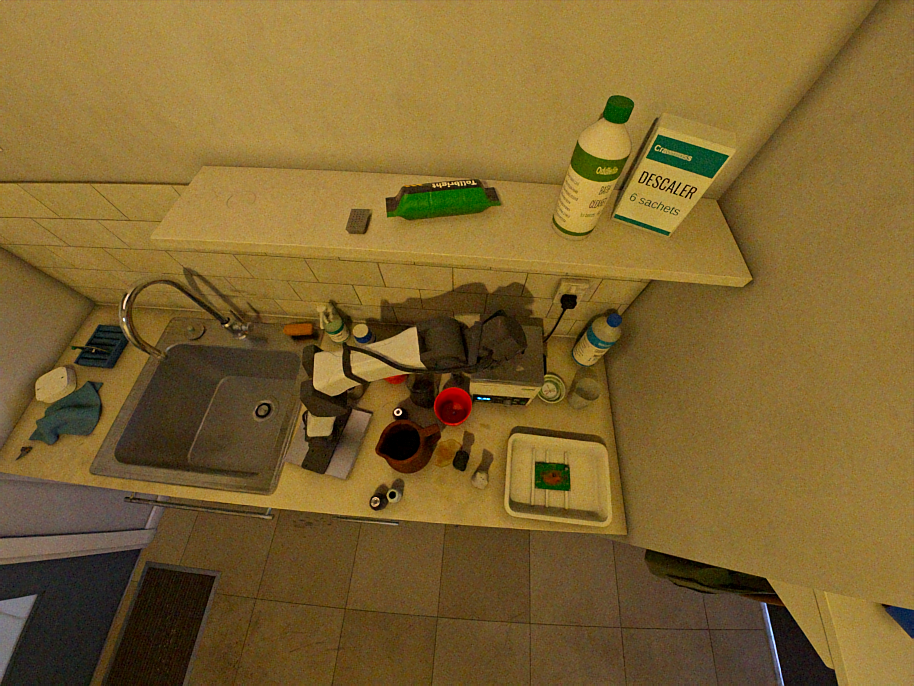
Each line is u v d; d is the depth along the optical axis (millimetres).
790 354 408
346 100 456
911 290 284
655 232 501
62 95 454
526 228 504
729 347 514
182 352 1022
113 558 1324
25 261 853
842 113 350
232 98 459
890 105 301
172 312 1046
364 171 561
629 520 780
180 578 1412
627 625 1386
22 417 864
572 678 1296
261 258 787
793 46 355
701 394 571
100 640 1260
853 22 325
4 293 812
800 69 374
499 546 1525
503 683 1285
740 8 332
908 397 281
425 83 431
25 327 866
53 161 562
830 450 349
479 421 904
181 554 1461
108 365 930
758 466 442
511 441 836
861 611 427
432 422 899
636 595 1440
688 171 409
